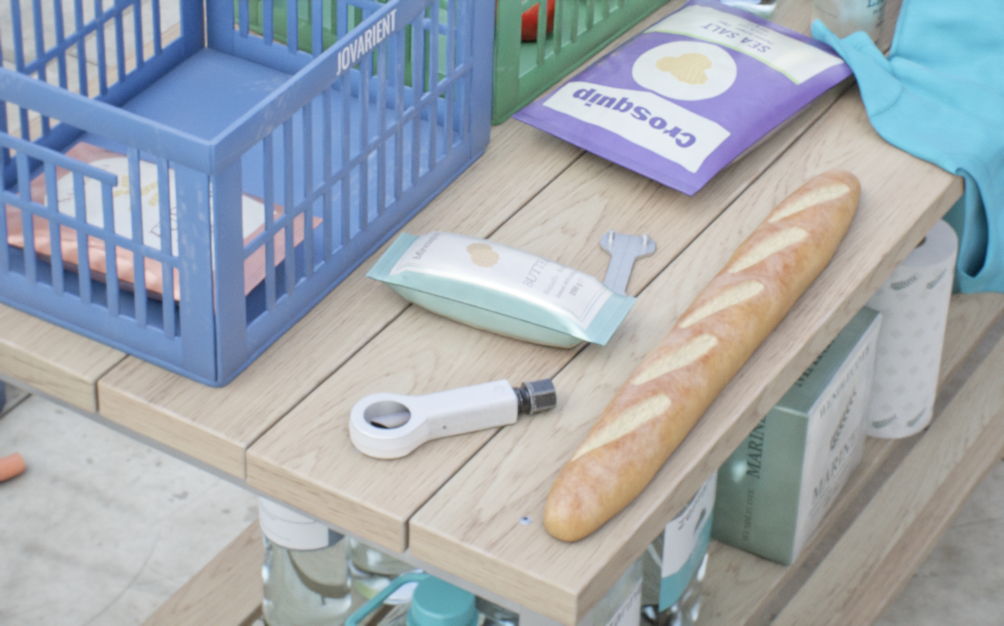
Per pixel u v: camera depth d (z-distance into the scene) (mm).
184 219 1931
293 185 2004
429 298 2064
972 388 3012
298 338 2059
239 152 1916
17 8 2140
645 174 2202
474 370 2032
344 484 1915
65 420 3312
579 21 2465
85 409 2029
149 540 3130
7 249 2050
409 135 2293
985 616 3063
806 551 2783
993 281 2517
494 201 2226
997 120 2352
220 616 2663
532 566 1848
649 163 2214
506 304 2036
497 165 2272
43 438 3281
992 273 2394
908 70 2377
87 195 2099
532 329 2036
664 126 2231
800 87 2302
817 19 2393
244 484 2017
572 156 2288
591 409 1996
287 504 2000
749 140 2244
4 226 2039
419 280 2060
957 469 2891
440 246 2072
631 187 2250
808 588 2724
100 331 2039
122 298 2082
